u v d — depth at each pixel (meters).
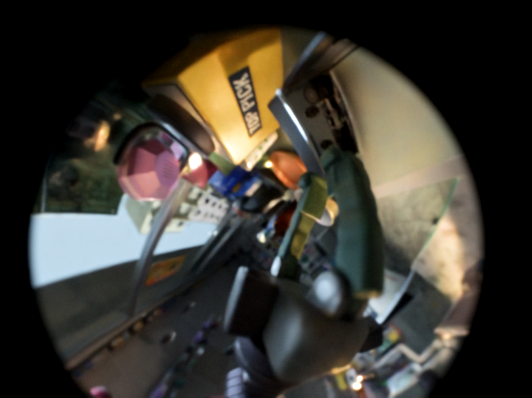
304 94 0.062
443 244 0.126
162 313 1.467
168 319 1.474
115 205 0.187
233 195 0.557
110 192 0.156
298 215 0.098
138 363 0.699
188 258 3.654
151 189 0.124
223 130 0.108
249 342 0.052
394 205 0.474
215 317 2.136
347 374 0.341
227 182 0.488
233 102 0.081
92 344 0.364
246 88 0.071
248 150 0.171
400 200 0.412
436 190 0.181
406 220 0.446
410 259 0.568
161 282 2.249
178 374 0.931
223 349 1.734
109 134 0.078
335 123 0.085
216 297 2.744
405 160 0.061
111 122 0.065
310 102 0.068
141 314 1.031
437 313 0.374
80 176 0.074
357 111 0.063
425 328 0.591
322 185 0.087
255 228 3.794
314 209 0.092
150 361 0.824
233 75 0.051
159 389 0.547
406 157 0.058
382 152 0.081
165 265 1.007
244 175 0.483
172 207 0.567
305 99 0.065
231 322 0.052
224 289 3.224
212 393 0.962
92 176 0.098
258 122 0.128
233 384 0.071
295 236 0.100
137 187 0.109
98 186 0.122
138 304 1.084
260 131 0.147
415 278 0.587
